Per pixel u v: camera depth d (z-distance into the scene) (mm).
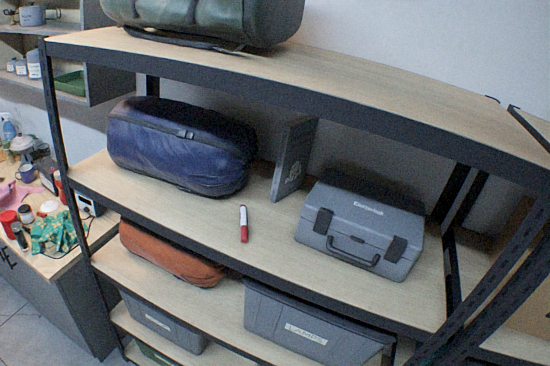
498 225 841
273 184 888
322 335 802
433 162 866
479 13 631
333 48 854
